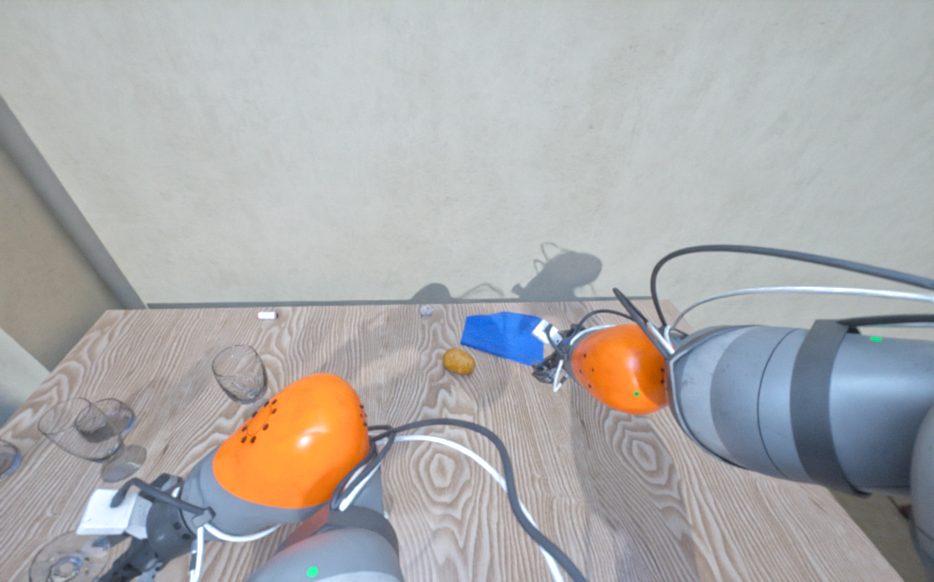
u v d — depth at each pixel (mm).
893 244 1340
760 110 968
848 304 1555
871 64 914
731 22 828
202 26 752
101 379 919
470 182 1033
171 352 997
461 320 1169
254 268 1166
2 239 866
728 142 1020
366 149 947
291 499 339
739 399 294
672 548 720
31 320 931
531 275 1289
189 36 761
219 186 979
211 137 895
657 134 987
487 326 1153
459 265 1230
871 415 248
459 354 988
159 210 1009
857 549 741
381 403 921
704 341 352
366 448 392
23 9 711
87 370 937
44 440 796
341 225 1090
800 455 268
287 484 334
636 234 1207
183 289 1198
